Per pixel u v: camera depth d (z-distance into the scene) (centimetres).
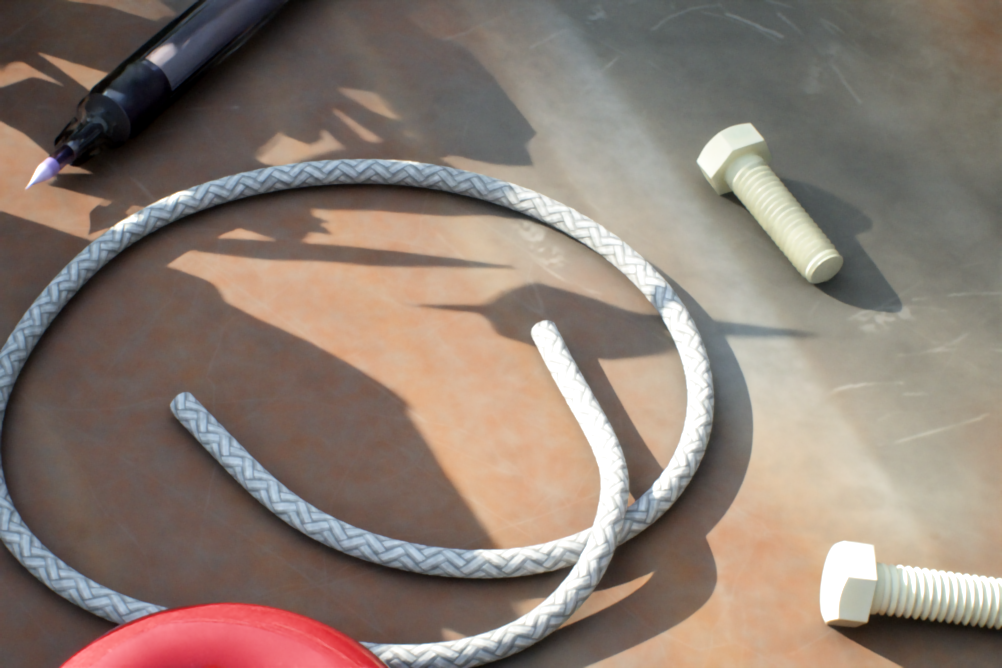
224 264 45.5
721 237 47.4
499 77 50.5
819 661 39.9
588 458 42.8
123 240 45.2
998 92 51.9
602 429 42.5
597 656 39.5
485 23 51.8
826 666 39.8
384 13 51.8
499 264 46.2
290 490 41.5
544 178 48.2
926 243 47.9
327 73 50.0
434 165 47.4
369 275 45.7
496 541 41.1
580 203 47.8
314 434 42.5
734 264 46.9
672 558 41.2
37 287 44.6
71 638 38.7
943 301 46.7
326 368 43.8
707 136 49.7
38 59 49.5
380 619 39.6
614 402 43.8
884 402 44.5
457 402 43.5
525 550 40.4
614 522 40.4
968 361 45.5
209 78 49.6
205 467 41.7
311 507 40.6
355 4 51.9
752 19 52.9
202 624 36.8
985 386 45.1
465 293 45.6
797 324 45.8
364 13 51.7
